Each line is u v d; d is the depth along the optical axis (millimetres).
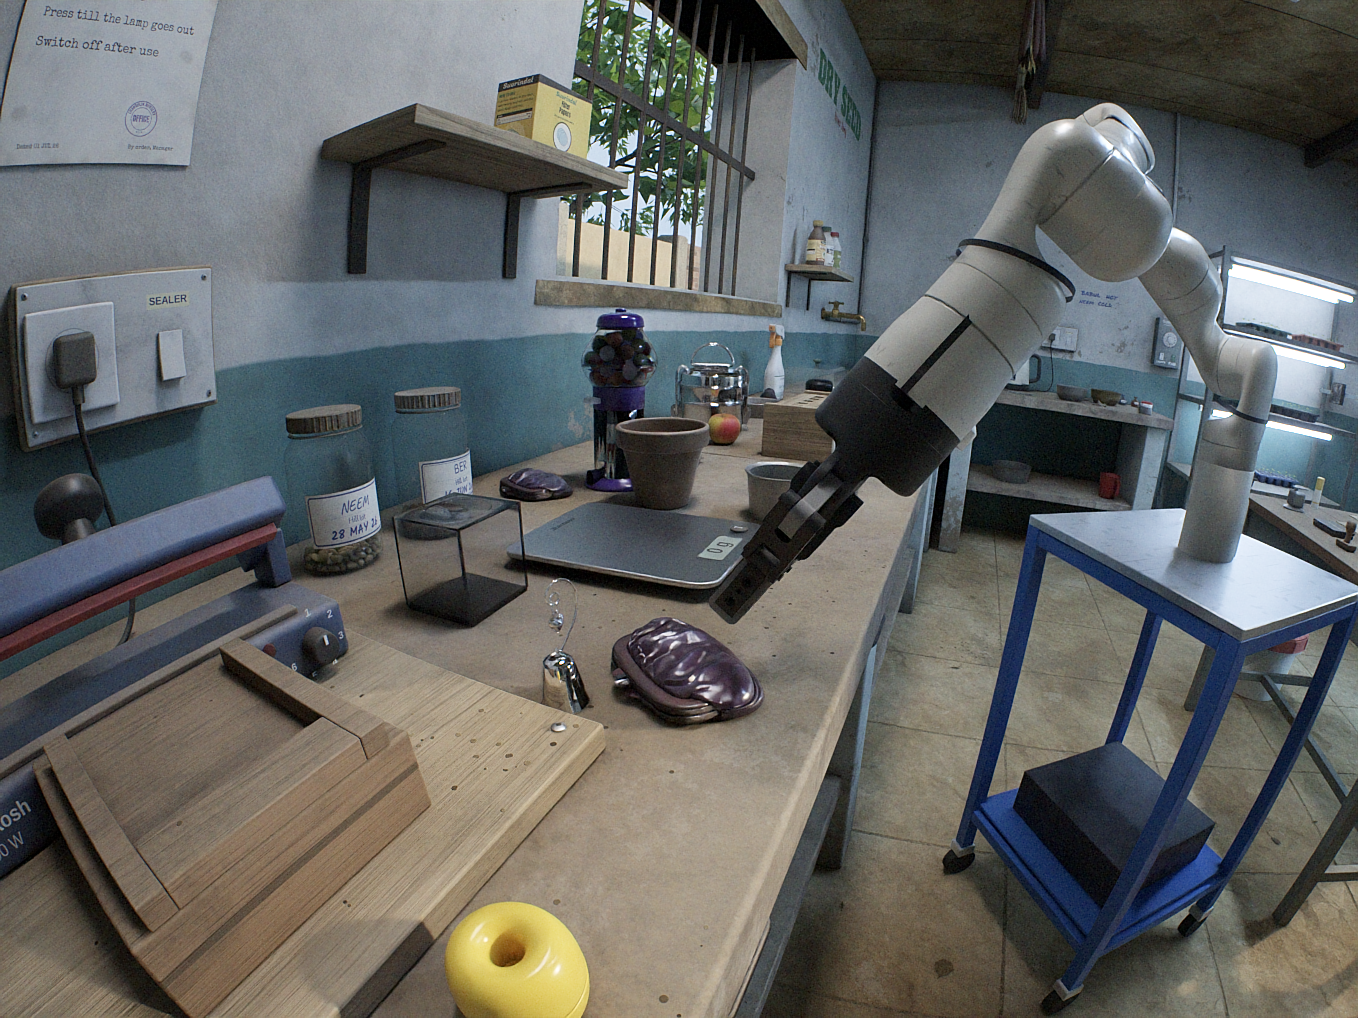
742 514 732
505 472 841
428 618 420
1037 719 1776
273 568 309
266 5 295
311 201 449
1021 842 1024
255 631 258
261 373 446
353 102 451
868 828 1324
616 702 357
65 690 157
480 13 566
